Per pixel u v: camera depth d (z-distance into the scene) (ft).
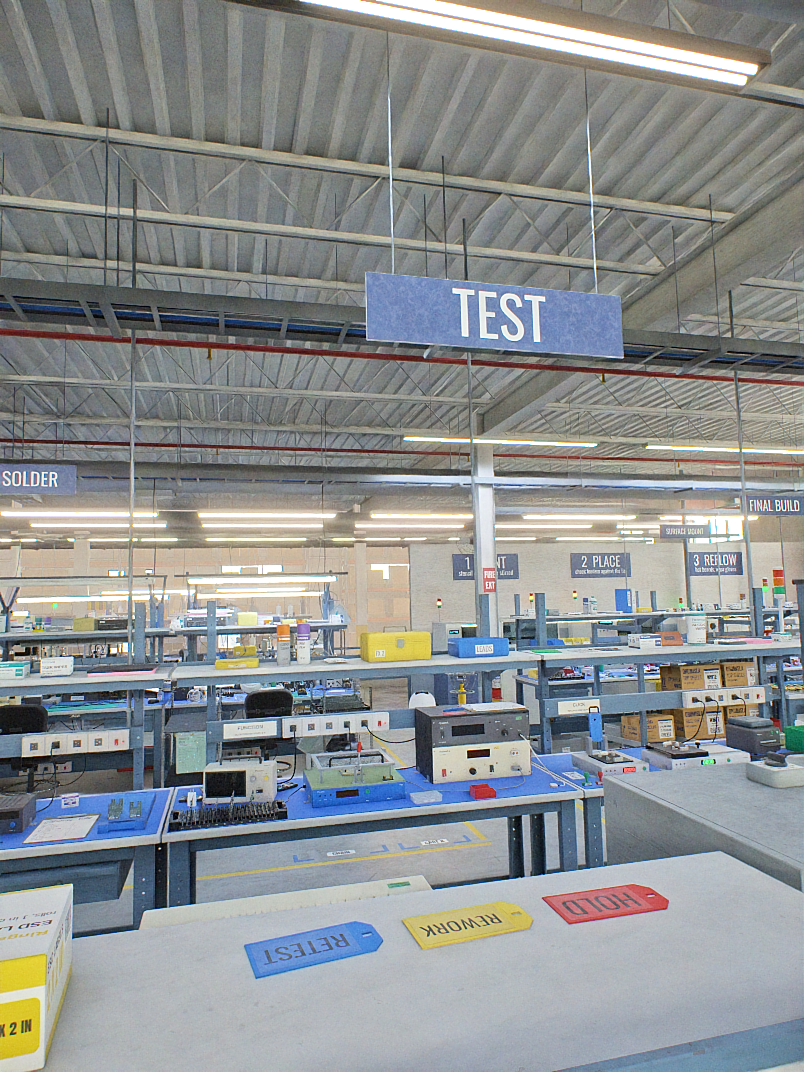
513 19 6.888
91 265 17.879
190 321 11.051
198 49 11.244
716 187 15.372
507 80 12.196
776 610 28.403
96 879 8.681
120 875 8.887
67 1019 1.730
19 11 10.460
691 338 12.492
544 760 12.211
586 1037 1.611
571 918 2.190
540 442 26.149
